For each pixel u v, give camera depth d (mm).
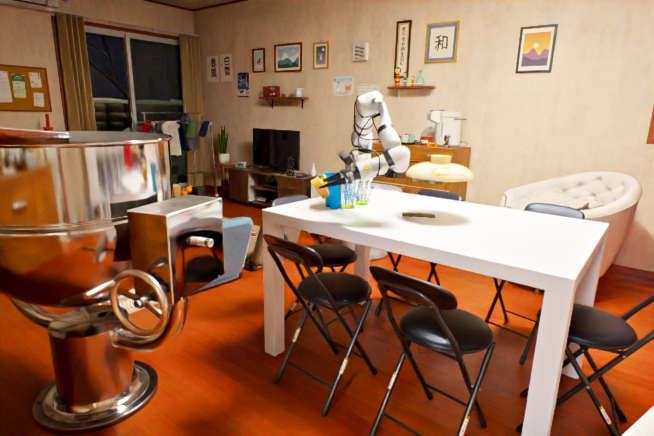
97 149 1228
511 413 1654
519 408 1683
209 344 2089
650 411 1067
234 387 1771
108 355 1566
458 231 1579
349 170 1615
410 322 1423
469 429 1564
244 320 2335
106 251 1291
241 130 5530
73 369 1525
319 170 4841
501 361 2002
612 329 1397
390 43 4020
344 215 1783
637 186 2564
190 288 1347
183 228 1284
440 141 3594
